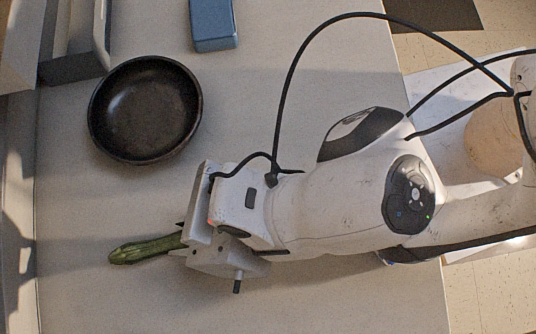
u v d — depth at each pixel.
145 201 0.687
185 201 0.686
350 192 0.383
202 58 0.753
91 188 0.694
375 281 0.648
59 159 0.709
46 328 0.633
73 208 0.686
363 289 0.645
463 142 0.886
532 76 0.527
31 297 0.629
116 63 0.756
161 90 0.722
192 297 0.646
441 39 0.360
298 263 0.658
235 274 0.509
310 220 0.411
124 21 0.780
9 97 0.633
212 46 0.737
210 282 0.652
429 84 0.922
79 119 0.728
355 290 0.645
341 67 0.744
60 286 0.652
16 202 0.631
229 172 0.453
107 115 0.705
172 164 0.703
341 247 0.408
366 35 0.761
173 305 0.643
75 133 0.721
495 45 1.768
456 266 1.523
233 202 0.443
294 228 0.432
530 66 0.529
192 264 0.534
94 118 0.684
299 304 0.641
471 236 0.432
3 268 0.562
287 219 0.435
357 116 0.483
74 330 0.632
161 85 0.723
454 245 0.454
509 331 1.449
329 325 0.632
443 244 0.463
